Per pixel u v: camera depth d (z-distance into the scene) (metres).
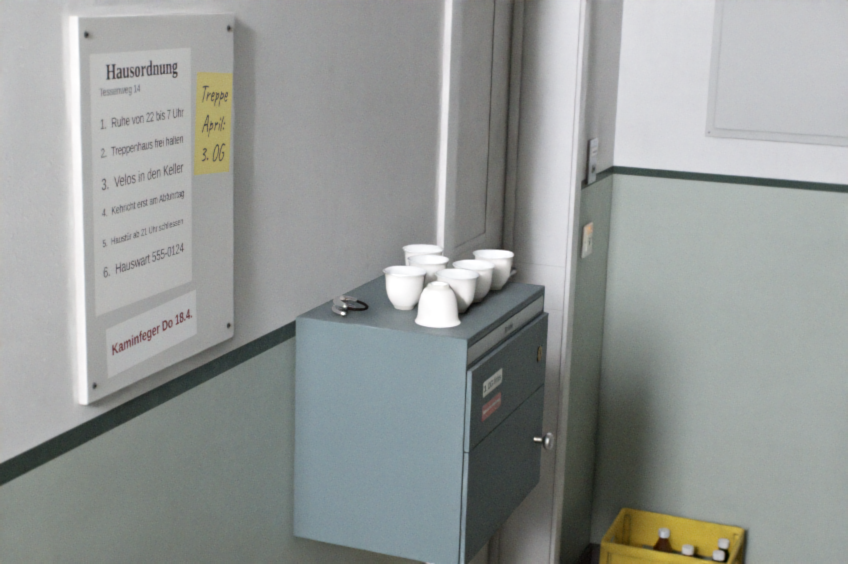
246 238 1.869
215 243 1.765
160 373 1.695
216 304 1.786
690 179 3.830
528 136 3.485
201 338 1.758
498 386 2.081
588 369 3.889
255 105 1.851
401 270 2.136
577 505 3.948
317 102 2.031
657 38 3.789
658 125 3.835
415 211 2.463
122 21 1.514
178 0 1.640
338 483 2.069
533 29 3.425
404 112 2.361
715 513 3.994
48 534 1.507
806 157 3.701
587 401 3.922
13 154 1.381
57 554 1.528
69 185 1.475
